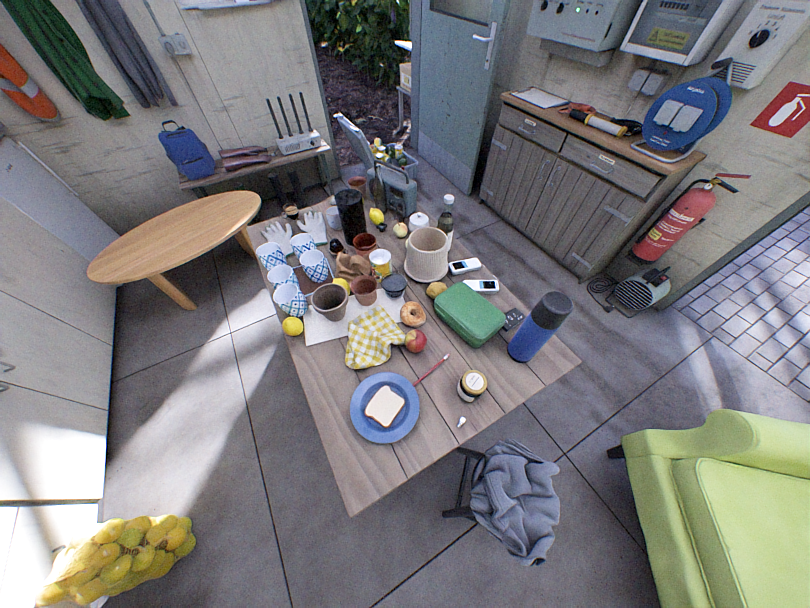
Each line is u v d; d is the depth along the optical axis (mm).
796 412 1410
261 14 1757
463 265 1008
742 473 880
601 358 1601
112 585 859
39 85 1538
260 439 1376
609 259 1840
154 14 1558
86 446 1190
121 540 902
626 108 1496
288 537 1153
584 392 1487
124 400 1502
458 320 811
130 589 1069
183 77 1785
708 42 1120
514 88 2008
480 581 1066
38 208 1536
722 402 1445
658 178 1289
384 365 808
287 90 2097
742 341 1652
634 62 1392
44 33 1361
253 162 2049
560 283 1939
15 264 1258
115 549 859
